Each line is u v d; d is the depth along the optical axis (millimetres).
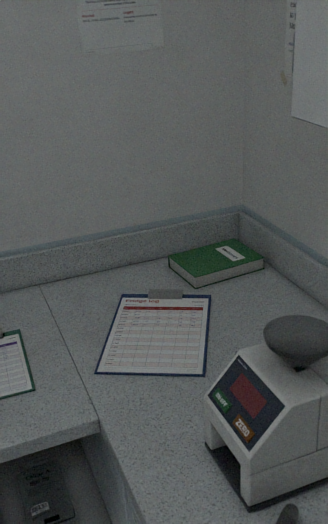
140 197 1587
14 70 1345
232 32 1507
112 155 1512
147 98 1489
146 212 1612
